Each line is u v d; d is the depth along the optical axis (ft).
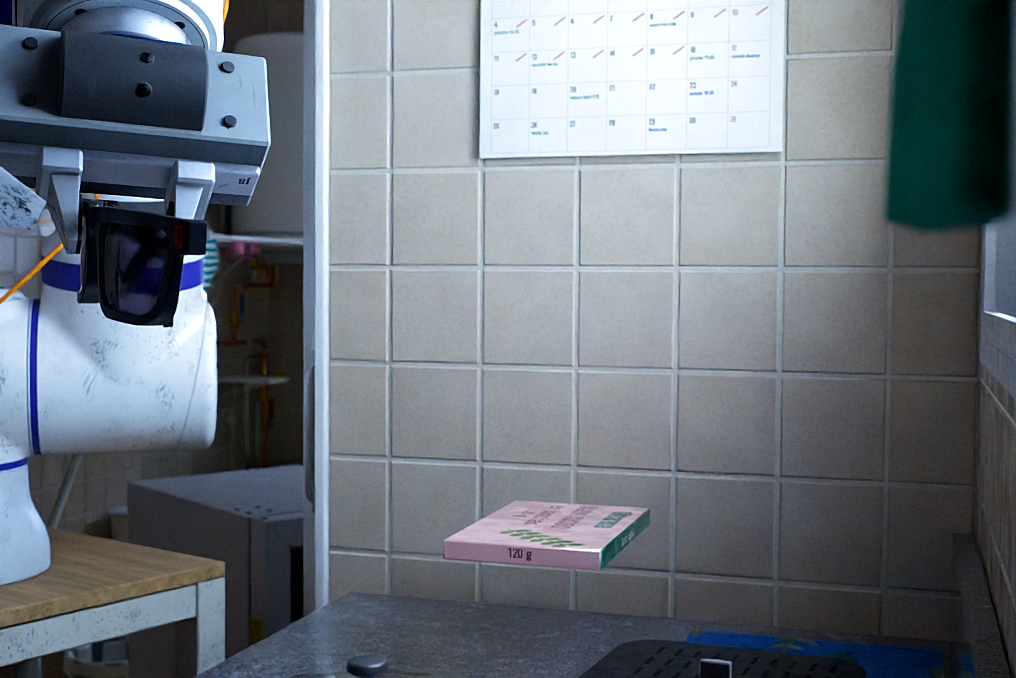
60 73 1.875
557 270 4.268
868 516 4.004
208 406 4.251
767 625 4.107
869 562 4.008
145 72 1.881
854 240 3.984
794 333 4.048
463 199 4.348
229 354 15.038
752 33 4.030
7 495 4.162
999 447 2.991
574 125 4.205
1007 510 2.714
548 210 4.264
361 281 4.468
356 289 4.475
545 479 4.302
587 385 4.248
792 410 4.059
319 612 4.194
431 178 4.379
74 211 1.876
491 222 4.323
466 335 4.365
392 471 4.462
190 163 1.950
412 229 4.406
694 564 4.168
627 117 4.154
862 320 3.986
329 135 4.489
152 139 1.926
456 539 3.430
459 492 4.393
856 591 4.023
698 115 4.087
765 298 4.070
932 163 0.525
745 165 4.078
